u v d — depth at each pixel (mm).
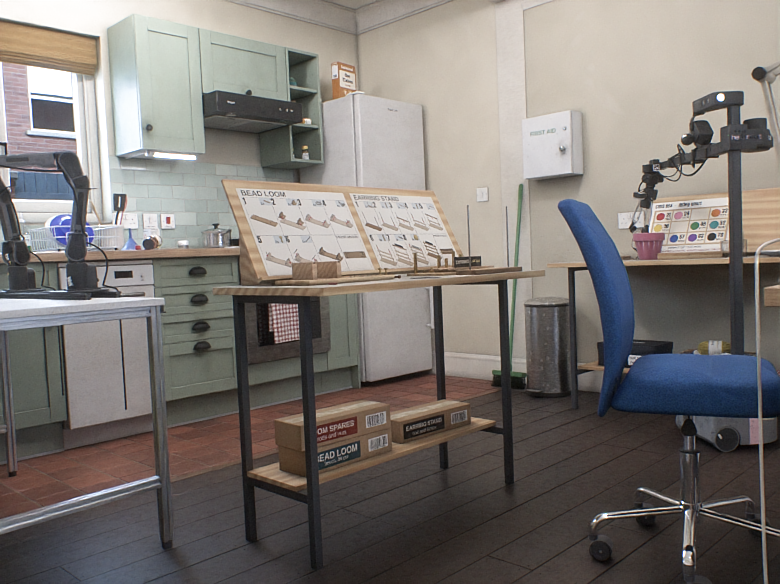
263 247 2045
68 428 3245
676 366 1784
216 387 3785
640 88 3816
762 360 1869
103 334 3335
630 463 2728
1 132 3679
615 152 3939
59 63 3809
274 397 4135
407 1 4859
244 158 4587
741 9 3442
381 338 4573
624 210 3926
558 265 3544
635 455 2830
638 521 2124
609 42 3919
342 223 2313
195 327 3678
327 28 5078
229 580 1868
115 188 3972
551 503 2335
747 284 3509
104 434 3427
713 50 3544
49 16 3720
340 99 4532
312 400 1888
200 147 3997
